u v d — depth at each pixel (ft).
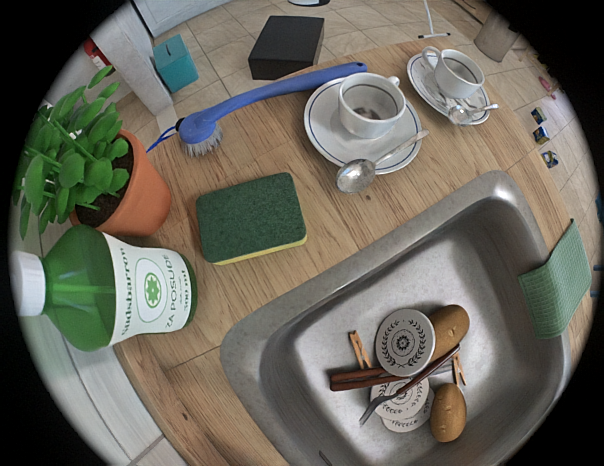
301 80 0.889
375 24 4.654
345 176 0.835
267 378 0.876
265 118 0.952
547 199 0.893
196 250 0.878
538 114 4.044
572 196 3.949
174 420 0.675
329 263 0.865
